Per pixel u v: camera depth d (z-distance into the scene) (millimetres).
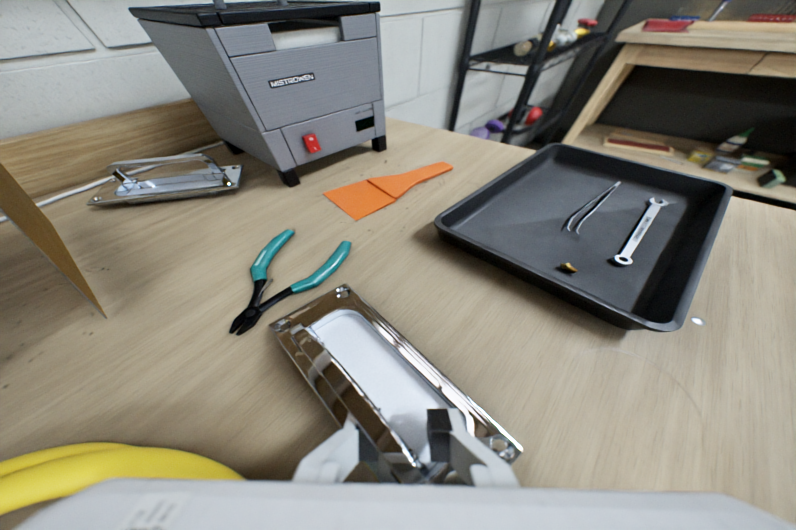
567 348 169
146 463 111
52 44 261
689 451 131
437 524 66
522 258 220
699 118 1520
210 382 158
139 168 349
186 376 161
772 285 200
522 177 306
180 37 208
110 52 293
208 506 71
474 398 149
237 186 289
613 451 131
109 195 280
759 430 136
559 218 257
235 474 117
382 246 237
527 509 70
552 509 70
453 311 189
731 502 72
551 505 71
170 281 213
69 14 260
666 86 1497
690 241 214
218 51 185
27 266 228
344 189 301
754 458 129
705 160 1380
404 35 569
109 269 223
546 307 190
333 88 260
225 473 115
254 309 186
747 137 1471
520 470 127
